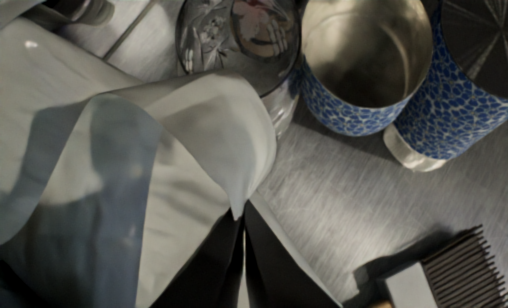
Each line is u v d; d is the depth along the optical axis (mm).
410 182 298
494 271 279
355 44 235
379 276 277
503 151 303
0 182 217
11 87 213
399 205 294
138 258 188
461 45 191
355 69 231
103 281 180
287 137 310
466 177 298
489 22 194
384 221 291
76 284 178
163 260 247
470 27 194
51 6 290
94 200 185
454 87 197
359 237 288
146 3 341
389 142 296
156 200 257
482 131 219
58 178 175
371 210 293
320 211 294
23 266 178
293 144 309
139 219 193
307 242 288
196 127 120
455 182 298
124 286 182
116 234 187
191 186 255
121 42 335
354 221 291
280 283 83
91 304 178
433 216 291
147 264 250
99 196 186
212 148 115
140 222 193
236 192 111
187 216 249
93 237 183
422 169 293
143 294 250
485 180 297
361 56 233
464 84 190
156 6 346
